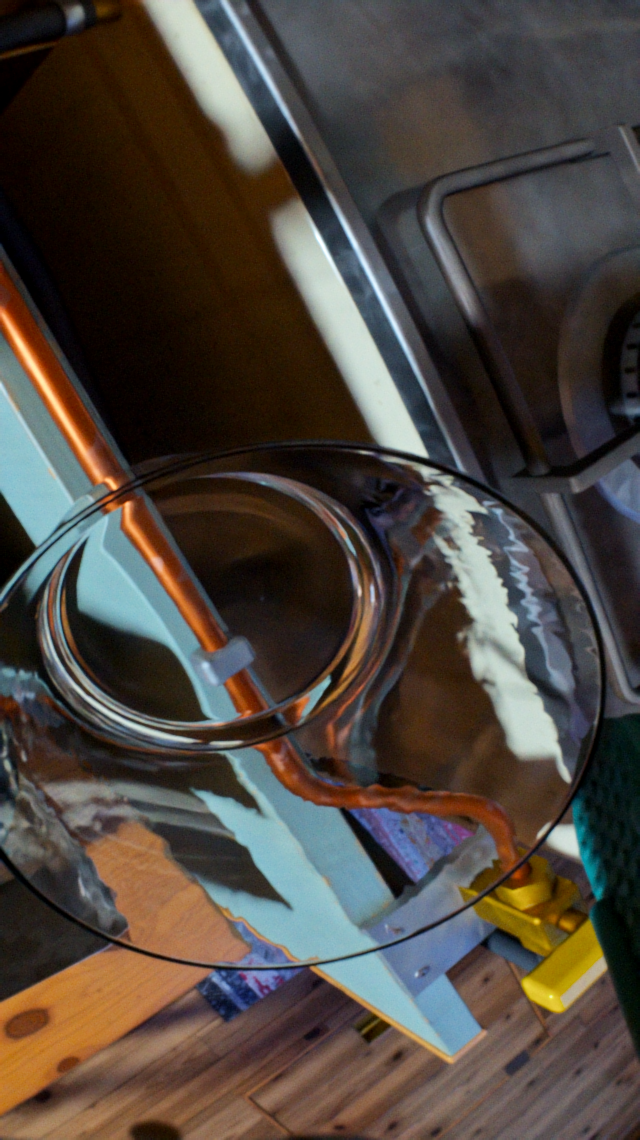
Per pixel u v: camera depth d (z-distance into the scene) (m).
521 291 0.329
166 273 0.380
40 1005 0.316
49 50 0.406
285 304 0.333
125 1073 1.253
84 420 0.235
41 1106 1.176
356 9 0.273
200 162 0.311
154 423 0.489
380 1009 0.415
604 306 0.353
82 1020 0.326
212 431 0.444
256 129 0.278
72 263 0.440
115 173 0.357
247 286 0.343
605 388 0.362
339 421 0.358
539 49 0.324
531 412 0.339
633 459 0.377
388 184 0.290
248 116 0.276
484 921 0.359
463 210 0.309
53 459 0.244
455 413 0.313
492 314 0.322
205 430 0.449
